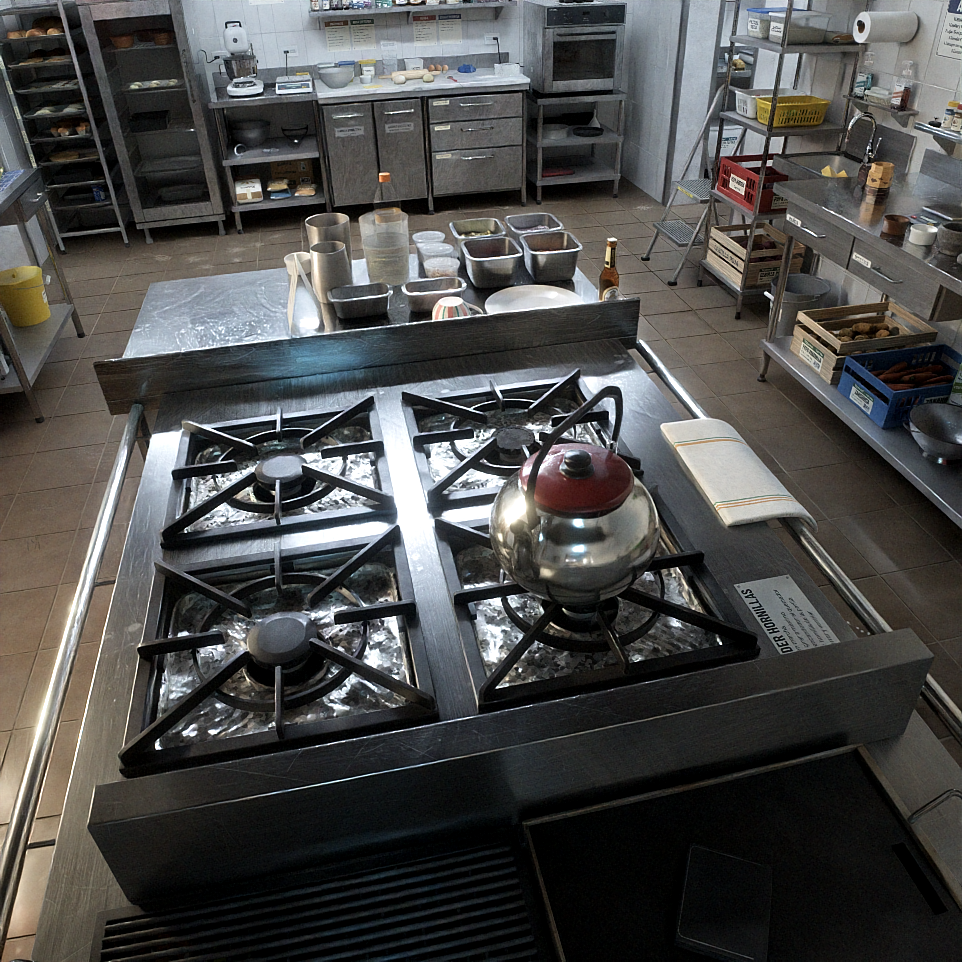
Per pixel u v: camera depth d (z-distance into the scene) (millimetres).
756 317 4094
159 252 5224
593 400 1057
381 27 5427
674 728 865
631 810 890
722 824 871
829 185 2990
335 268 2092
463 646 1111
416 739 833
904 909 784
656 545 1110
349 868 850
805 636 1118
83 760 982
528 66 5593
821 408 3328
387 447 1558
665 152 5553
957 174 2944
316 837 836
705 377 3578
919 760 946
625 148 6261
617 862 840
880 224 2600
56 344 4089
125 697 1064
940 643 2241
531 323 1859
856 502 2793
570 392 1752
